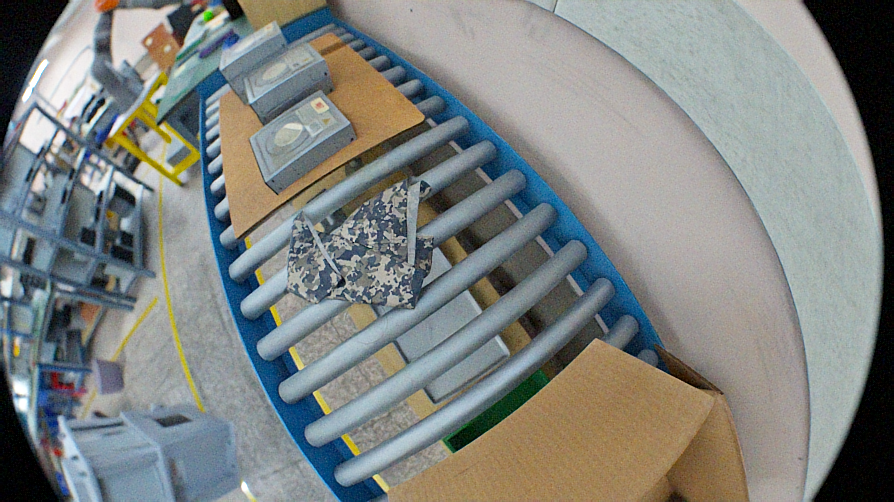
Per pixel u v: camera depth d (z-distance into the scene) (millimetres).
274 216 1215
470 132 453
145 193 1378
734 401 205
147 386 916
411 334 828
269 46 378
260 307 340
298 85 384
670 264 285
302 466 858
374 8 498
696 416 110
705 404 110
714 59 81
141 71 2807
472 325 326
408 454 276
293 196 378
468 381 775
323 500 805
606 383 199
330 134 358
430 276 882
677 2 73
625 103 222
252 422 913
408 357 807
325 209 383
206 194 391
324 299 335
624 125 243
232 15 633
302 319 327
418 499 188
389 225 341
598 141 297
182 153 1185
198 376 966
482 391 299
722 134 114
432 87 452
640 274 357
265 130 374
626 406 165
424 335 827
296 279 323
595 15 145
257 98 348
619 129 254
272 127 375
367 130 407
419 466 872
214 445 780
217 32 555
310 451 276
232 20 656
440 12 354
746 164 104
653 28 110
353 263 334
